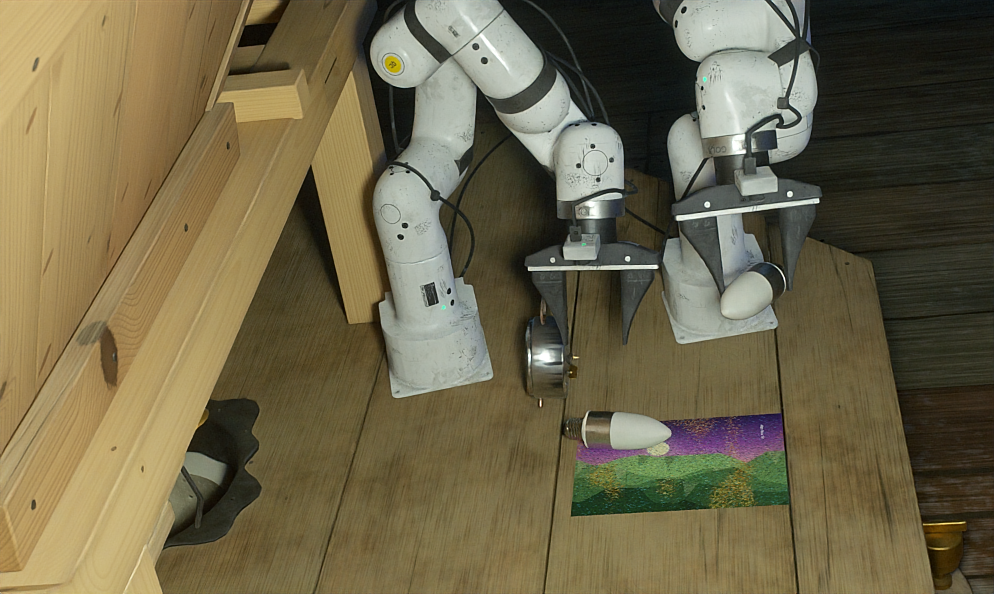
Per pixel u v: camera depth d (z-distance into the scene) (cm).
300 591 177.3
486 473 190.4
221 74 165.2
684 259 207.4
